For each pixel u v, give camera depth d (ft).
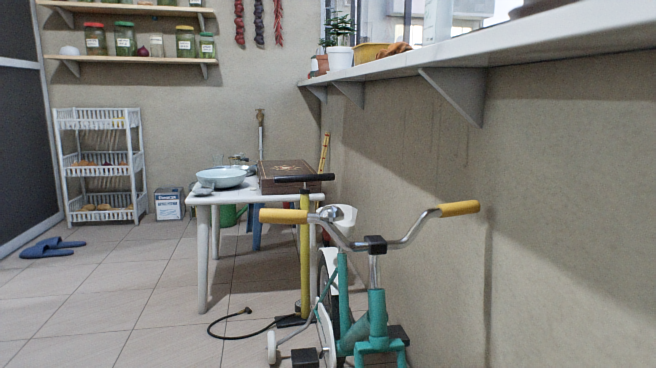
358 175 6.325
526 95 2.344
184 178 9.779
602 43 1.455
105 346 4.668
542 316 2.268
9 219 7.454
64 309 5.460
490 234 2.748
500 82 2.588
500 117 2.598
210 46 8.836
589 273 1.937
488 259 2.781
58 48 8.798
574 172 2.008
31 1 8.236
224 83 9.485
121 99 9.201
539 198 2.260
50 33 8.718
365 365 4.358
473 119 2.788
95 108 9.081
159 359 4.441
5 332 4.945
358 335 2.898
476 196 2.909
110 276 6.435
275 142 9.956
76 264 6.877
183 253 7.361
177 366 4.328
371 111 5.506
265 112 9.771
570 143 2.028
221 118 9.635
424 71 2.664
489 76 2.707
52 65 8.846
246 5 9.222
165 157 9.610
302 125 9.979
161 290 5.984
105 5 8.119
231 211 8.787
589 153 1.915
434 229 3.624
